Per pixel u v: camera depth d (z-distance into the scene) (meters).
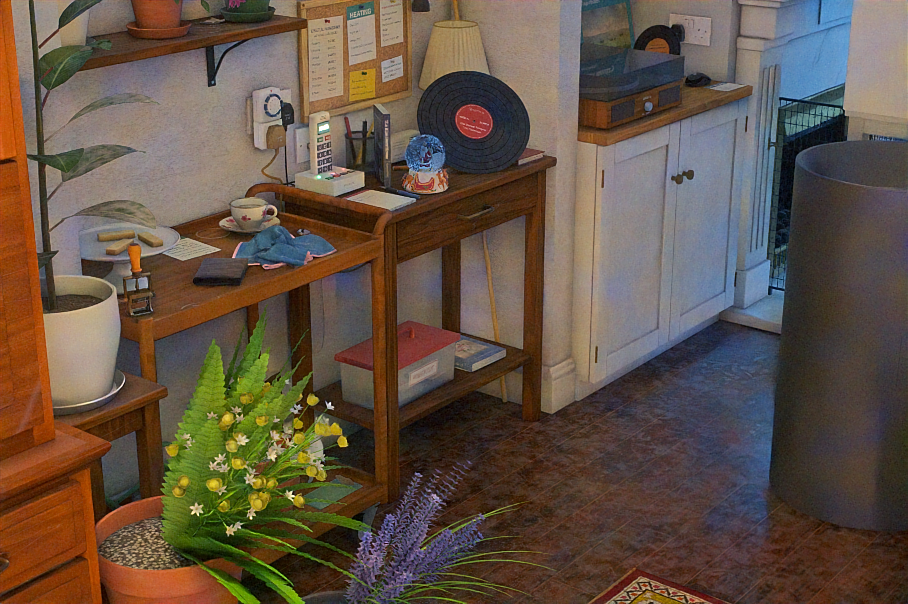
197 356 3.548
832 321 3.434
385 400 3.389
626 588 3.284
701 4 4.620
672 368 4.506
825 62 5.149
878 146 3.688
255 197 3.395
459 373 3.953
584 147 4.013
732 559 3.421
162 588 2.378
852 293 3.381
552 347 4.148
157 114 3.285
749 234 4.813
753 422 4.136
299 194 3.452
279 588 2.336
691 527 3.565
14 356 2.144
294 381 3.770
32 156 2.275
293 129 3.643
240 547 2.448
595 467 3.869
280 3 3.515
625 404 4.252
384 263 3.457
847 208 3.332
